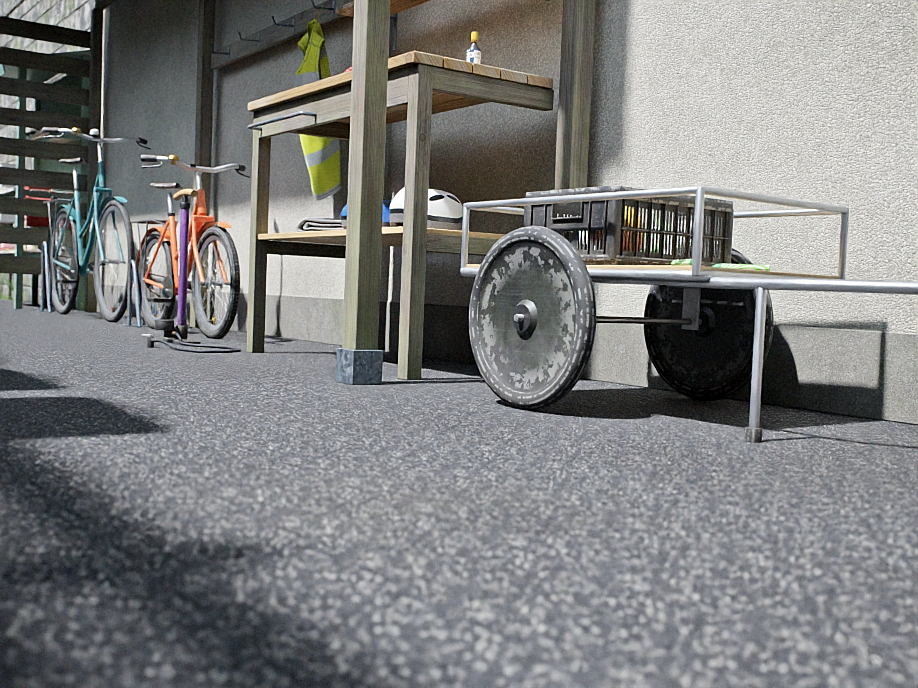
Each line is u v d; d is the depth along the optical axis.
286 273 4.835
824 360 2.428
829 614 0.834
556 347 2.136
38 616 0.751
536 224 2.351
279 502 1.177
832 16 2.420
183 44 5.972
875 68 2.328
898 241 2.280
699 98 2.755
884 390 2.300
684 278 1.934
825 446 1.836
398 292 4.011
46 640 0.702
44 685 0.625
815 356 2.448
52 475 1.281
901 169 2.275
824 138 2.437
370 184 2.626
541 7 3.300
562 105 3.040
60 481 1.246
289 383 2.603
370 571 0.906
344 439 1.684
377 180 2.637
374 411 2.084
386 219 3.255
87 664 0.662
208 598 0.810
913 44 2.252
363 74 2.599
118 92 6.998
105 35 7.252
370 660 0.689
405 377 2.833
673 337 2.646
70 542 0.963
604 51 3.059
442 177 3.763
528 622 0.783
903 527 1.180
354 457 1.510
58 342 3.829
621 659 0.711
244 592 0.829
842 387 2.388
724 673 0.692
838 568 0.982
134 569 0.882
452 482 1.344
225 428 1.755
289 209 4.811
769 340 2.418
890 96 2.297
